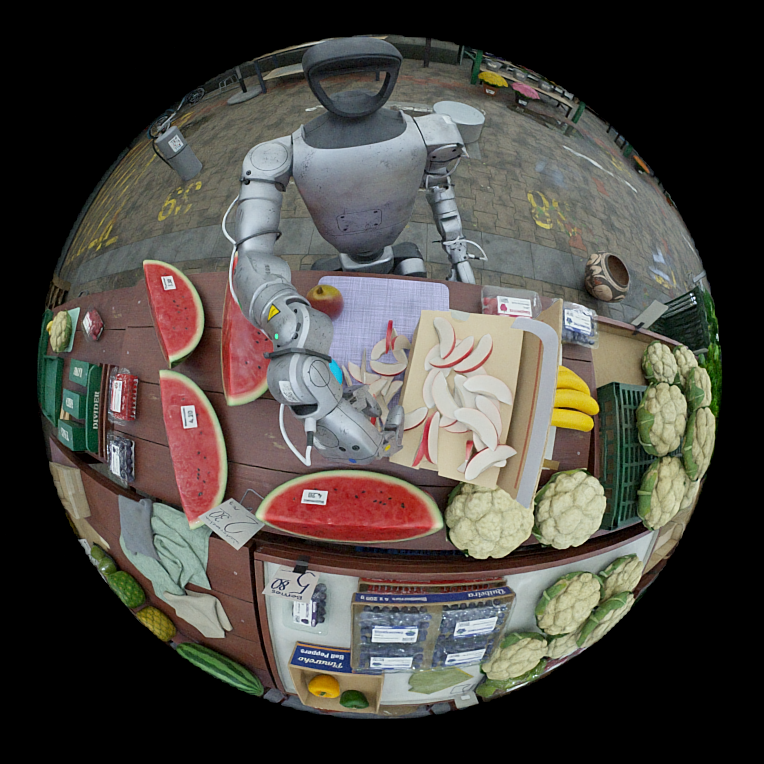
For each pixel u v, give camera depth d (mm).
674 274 1514
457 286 575
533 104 1779
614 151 1748
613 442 489
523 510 401
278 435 538
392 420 373
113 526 444
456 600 377
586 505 396
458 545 427
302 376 257
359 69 177
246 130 1667
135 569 429
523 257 1486
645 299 1468
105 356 602
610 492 539
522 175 1577
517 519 388
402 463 403
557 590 391
